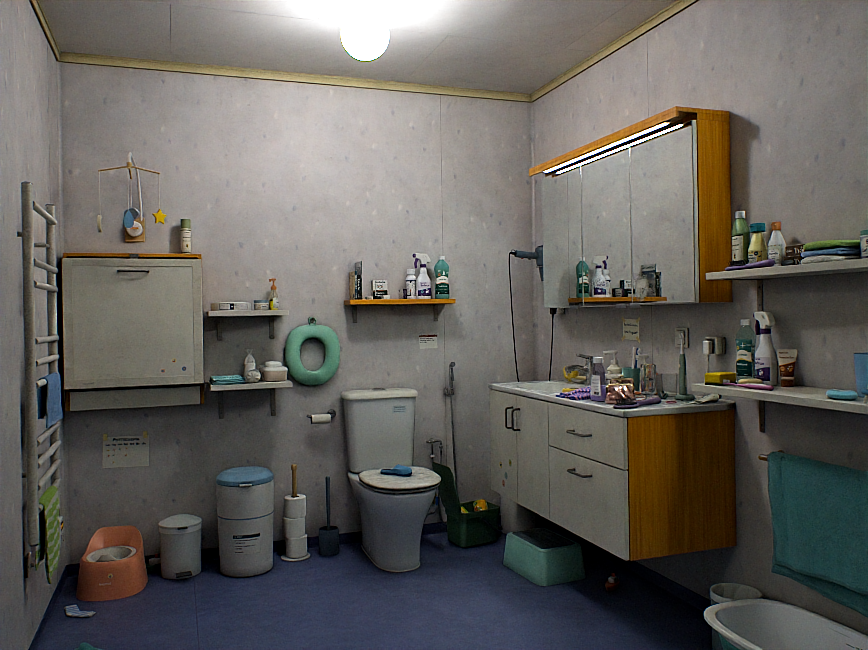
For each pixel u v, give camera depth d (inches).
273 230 151.95
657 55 126.87
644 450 105.55
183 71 145.87
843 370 92.62
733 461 110.62
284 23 127.40
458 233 165.18
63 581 134.72
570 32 133.73
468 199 165.99
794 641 96.51
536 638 109.21
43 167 122.45
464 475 165.45
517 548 137.81
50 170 129.43
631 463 104.84
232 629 114.26
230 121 149.24
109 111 141.95
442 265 159.37
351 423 150.17
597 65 144.75
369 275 158.51
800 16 97.98
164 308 138.18
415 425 161.75
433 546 153.77
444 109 164.20
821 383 95.81
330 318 155.73
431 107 163.21
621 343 138.61
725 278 101.85
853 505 86.53
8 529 80.69
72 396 135.19
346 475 156.73
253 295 150.60
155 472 144.41
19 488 86.67
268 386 140.68
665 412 106.54
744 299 108.50
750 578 108.33
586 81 148.68
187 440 146.36
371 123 158.76
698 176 108.74
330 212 155.81
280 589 130.82
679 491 107.47
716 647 103.24
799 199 98.66
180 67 145.69
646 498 105.64
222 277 148.64
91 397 136.22
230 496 136.72
